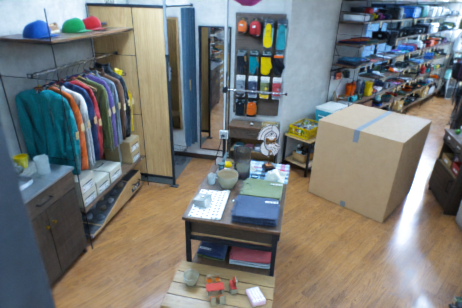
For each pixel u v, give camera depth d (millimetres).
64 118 2606
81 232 2883
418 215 3671
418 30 5947
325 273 2860
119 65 3594
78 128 2680
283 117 4310
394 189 3452
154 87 3614
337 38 4630
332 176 3773
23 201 308
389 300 2617
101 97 3014
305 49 4167
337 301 2597
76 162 2733
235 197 2426
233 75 4230
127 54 3522
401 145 3149
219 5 3917
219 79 4265
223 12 3940
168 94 3608
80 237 2877
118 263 2907
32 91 2537
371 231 3398
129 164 3731
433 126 6317
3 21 2493
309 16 4003
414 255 3089
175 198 3864
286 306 2543
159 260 2953
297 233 3341
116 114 3221
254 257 2360
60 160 2831
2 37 2376
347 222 3526
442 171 3812
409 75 6564
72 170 2773
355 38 4727
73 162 2743
